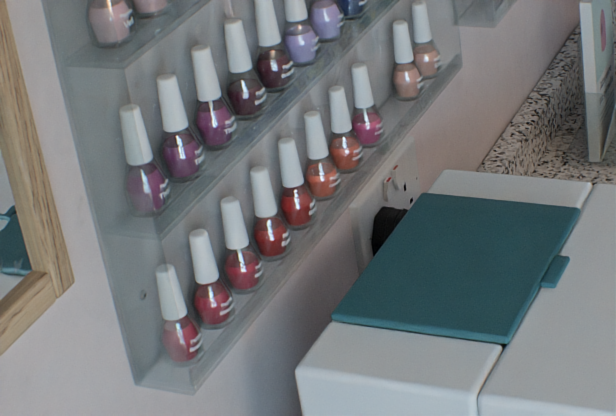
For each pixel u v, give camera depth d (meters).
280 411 1.241
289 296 1.237
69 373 0.941
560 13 1.911
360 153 1.255
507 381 0.946
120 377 1.000
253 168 1.112
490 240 1.092
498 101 1.704
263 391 1.208
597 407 0.910
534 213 1.120
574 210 1.116
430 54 1.395
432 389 0.951
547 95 1.797
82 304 0.949
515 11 1.733
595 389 0.927
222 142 1.037
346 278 1.344
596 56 1.687
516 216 1.119
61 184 0.914
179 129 0.983
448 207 1.144
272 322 1.212
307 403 1.000
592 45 1.670
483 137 1.665
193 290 1.060
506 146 1.688
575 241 1.091
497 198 1.164
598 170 1.735
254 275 1.095
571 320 0.999
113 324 0.986
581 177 1.725
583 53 1.680
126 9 0.897
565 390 0.930
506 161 1.656
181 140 0.999
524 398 0.928
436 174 1.536
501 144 1.694
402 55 1.348
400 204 1.425
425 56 1.394
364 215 1.346
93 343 0.965
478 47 1.622
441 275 1.057
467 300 1.023
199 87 1.019
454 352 0.983
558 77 1.840
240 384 1.168
